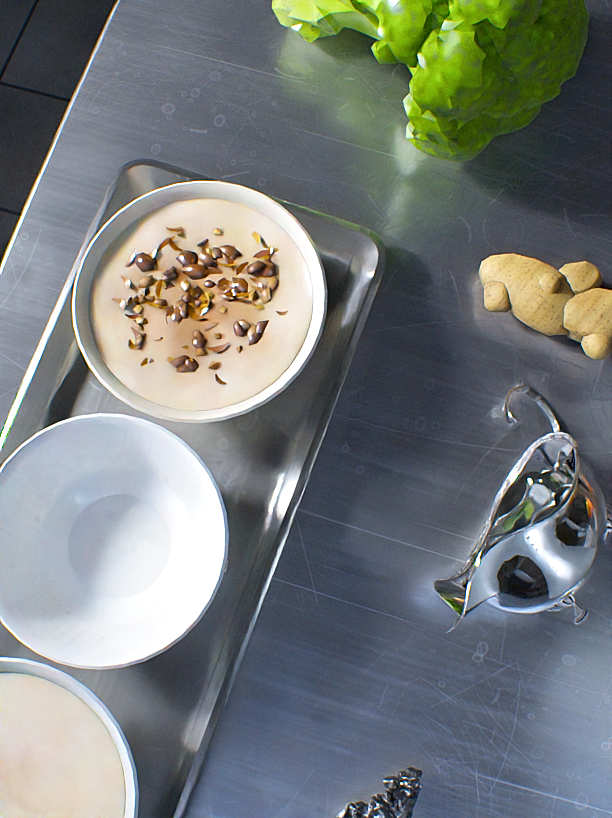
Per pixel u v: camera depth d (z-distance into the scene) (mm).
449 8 457
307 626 505
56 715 453
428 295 543
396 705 495
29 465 478
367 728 493
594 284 520
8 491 474
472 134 505
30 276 549
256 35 581
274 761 490
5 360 538
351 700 496
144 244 504
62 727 452
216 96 572
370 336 538
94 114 571
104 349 492
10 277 549
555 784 485
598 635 501
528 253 547
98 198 559
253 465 523
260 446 525
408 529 515
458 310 541
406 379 533
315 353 536
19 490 480
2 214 1439
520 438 525
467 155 516
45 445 476
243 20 583
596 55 575
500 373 533
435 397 530
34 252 552
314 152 563
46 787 448
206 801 486
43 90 1485
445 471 521
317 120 567
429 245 549
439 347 536
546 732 491
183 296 500
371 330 539
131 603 494
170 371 489
